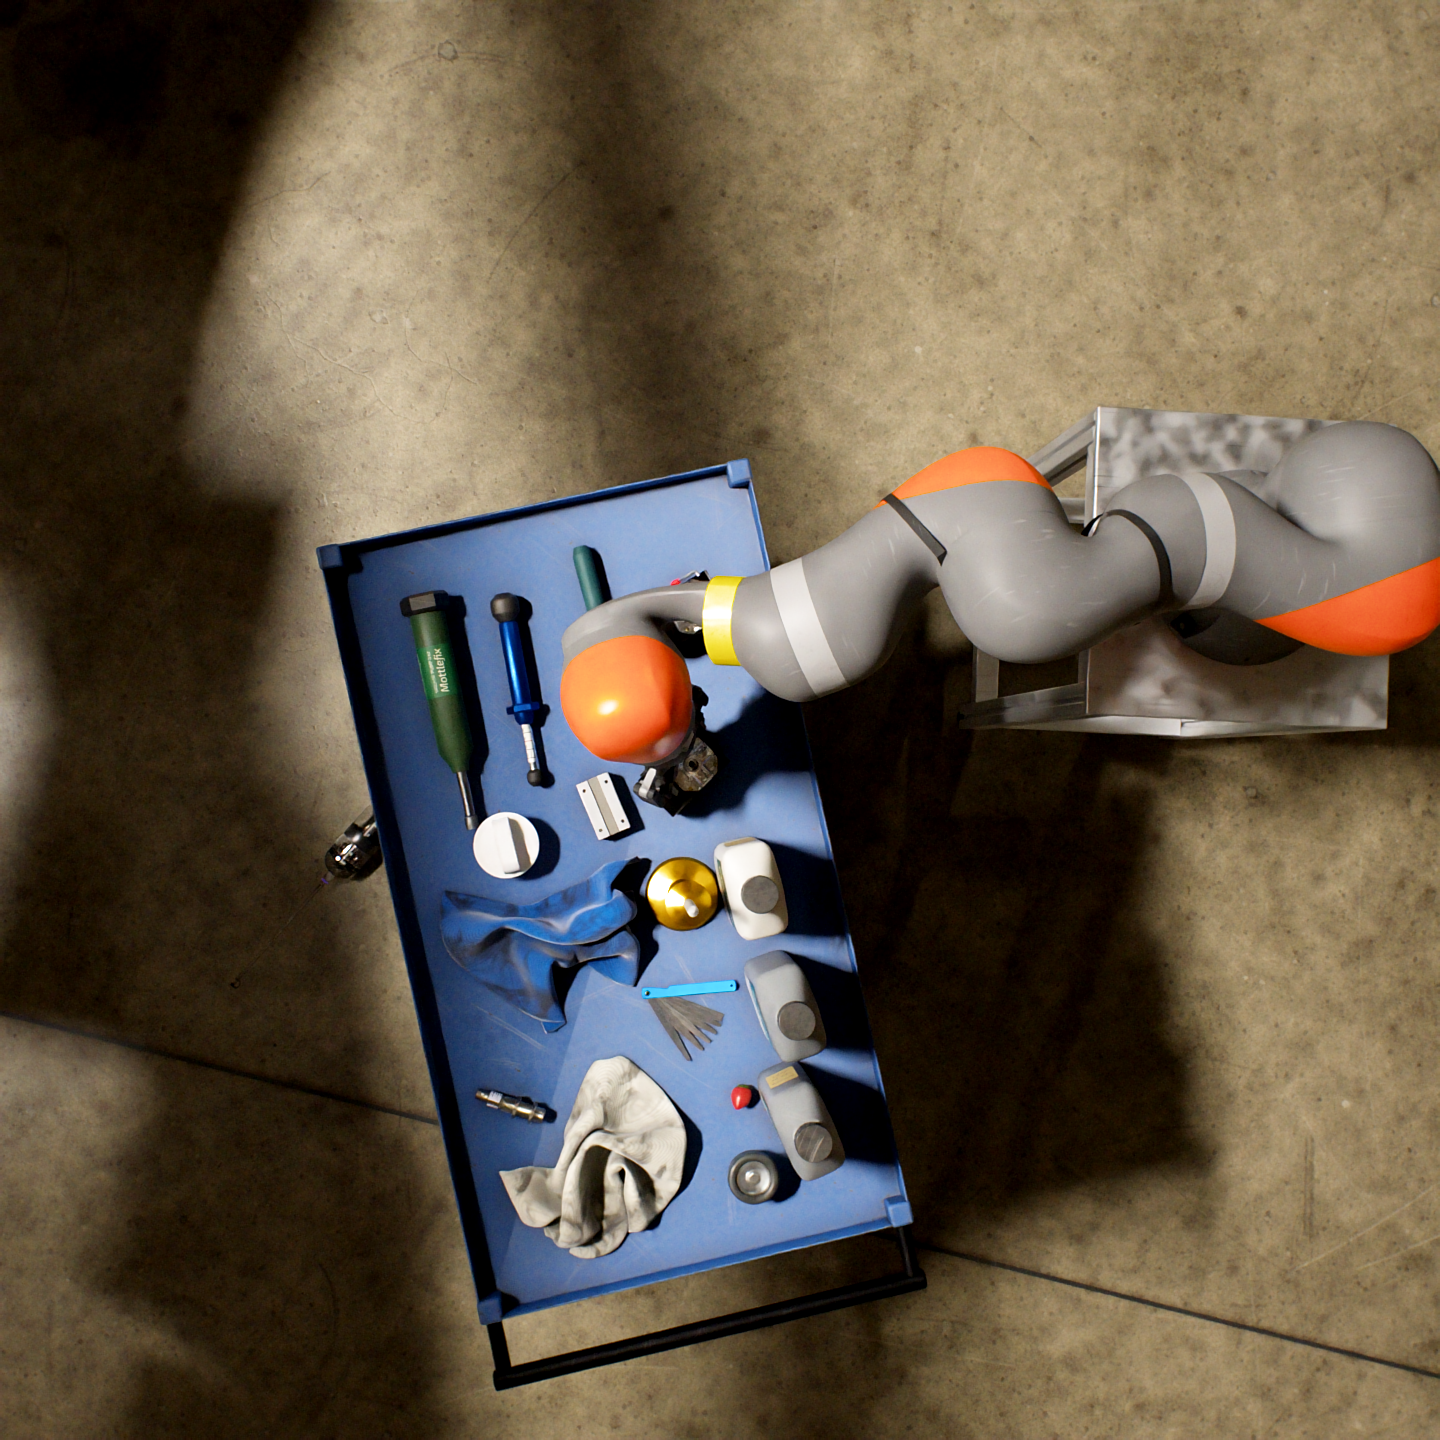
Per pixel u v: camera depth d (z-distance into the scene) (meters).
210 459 2.995
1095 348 3.089
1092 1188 3.044
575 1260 2.139
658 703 1.749
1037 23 3.101
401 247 3.025
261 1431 2.950
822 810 2.139
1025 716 2.554
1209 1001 3.066
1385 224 3.127
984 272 3.082
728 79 3.066
